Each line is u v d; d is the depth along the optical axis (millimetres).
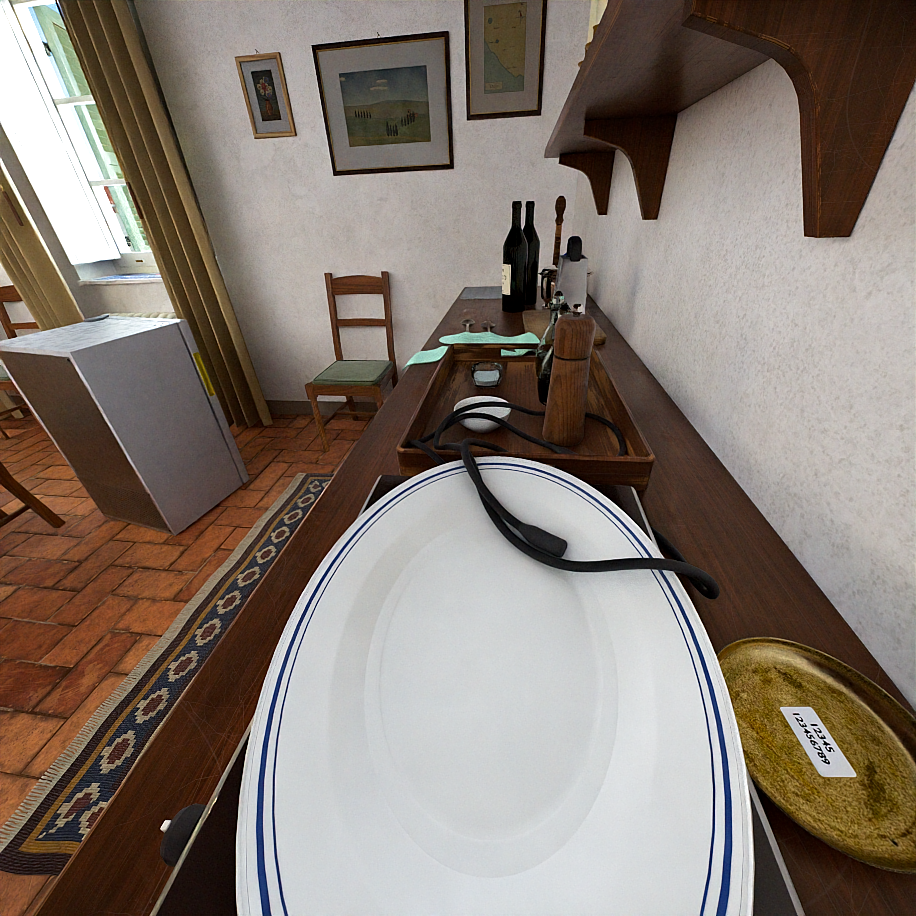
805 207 322
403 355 2458
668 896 142
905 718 239
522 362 821
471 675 231
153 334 1535
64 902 191
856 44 259
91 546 1724
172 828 186
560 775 189
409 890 152
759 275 436
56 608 1448
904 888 185
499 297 1441
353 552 292
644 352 817
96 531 1808
